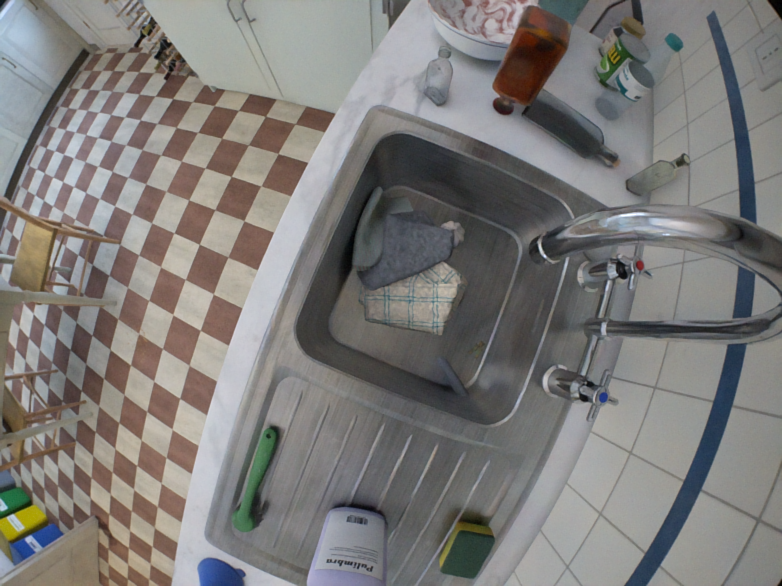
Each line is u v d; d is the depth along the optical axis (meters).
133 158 1.394
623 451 0.324
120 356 1.315
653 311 0.368
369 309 0.577
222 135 1.396
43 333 1.320
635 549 0.222
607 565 0.243
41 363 1.306
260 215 1.363
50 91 1.296
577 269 0.423
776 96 0.159
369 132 0.440
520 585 0.355
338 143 0.441
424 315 0.557
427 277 0.577
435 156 0.475
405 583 0.396
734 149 0.243
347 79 1.036
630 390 0.362
